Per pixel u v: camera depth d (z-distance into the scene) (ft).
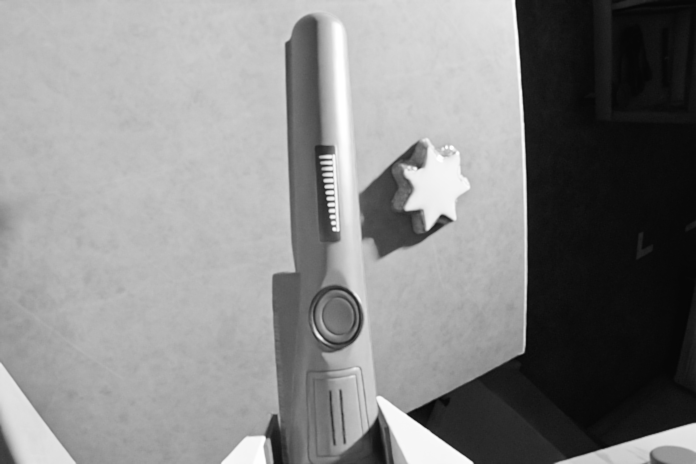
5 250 0.563
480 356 1.061
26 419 0.594
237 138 0.669
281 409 0.458
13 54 0.505
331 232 0.467
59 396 0.651
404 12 0.725
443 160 0.810
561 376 5.845
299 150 0.487
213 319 0.735
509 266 1.013
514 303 1.060
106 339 0.663
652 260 6.140
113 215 0.619
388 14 0.714
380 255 0.845
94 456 0.704
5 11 0.489
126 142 0.600
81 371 0.657
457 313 0.981
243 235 0.717
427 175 0.800
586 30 4.247
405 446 0.357
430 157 0.793
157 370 0.715
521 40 3.911
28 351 0.612
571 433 3.402
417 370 0.978
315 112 0.479
